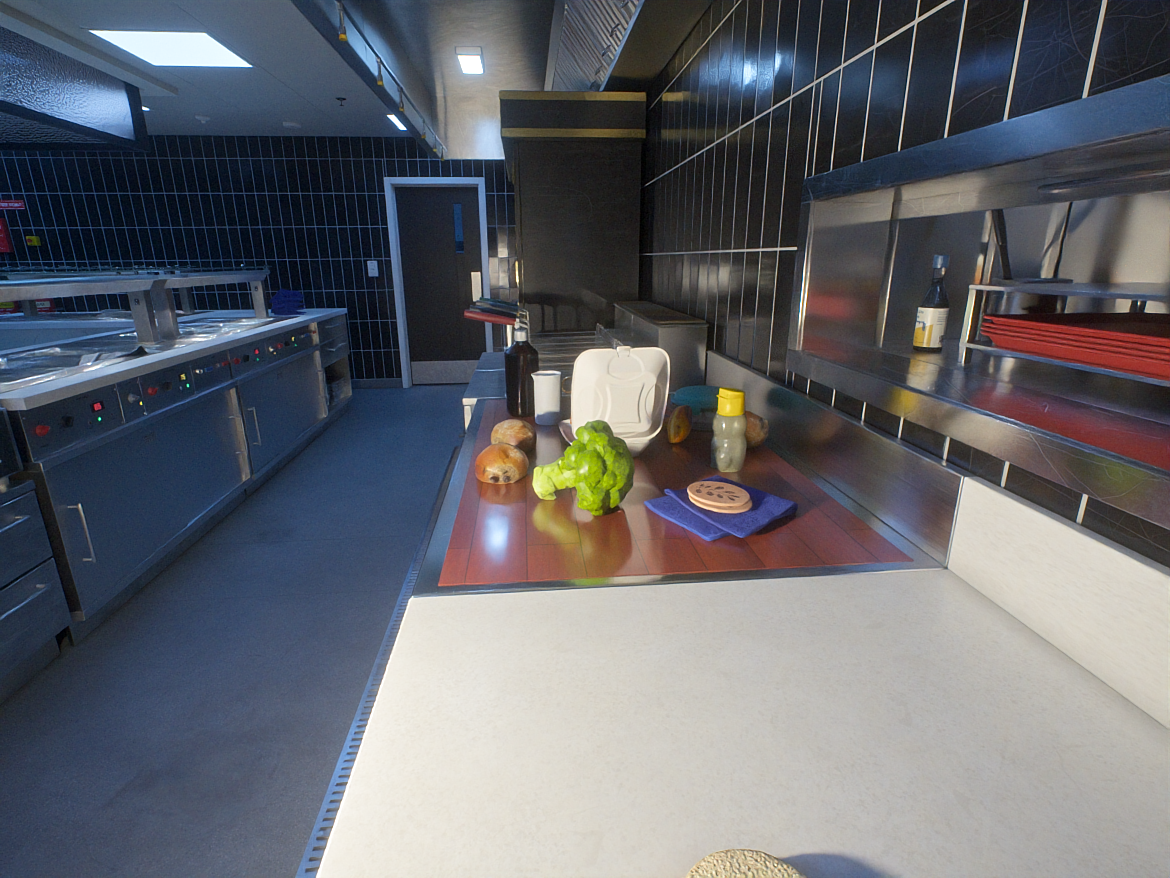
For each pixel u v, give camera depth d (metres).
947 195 1.013
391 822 0.437
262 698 1.836
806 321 1.204
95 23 2.891
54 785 1.536
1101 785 0.462
